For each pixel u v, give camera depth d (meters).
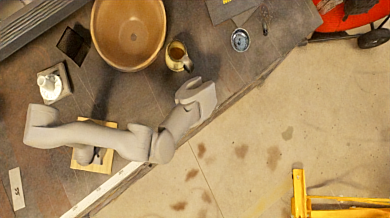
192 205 1.966
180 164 1.997
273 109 2.088
